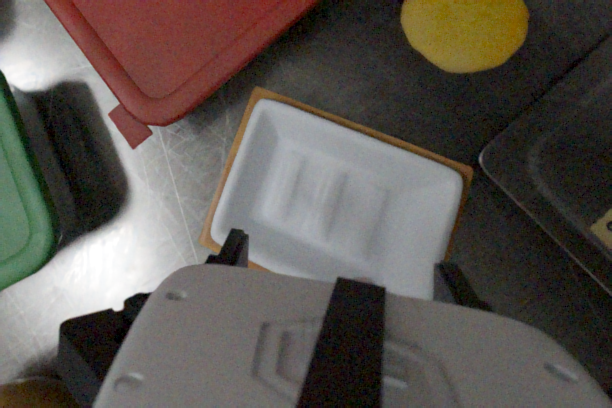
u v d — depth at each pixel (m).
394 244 0.290
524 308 0.289
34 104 0.386
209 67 0.289
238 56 0.287
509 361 0.109
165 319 0.122
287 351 0.110
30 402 0.283
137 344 0.113
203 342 0.112
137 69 0.300
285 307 0.127
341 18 0.353
